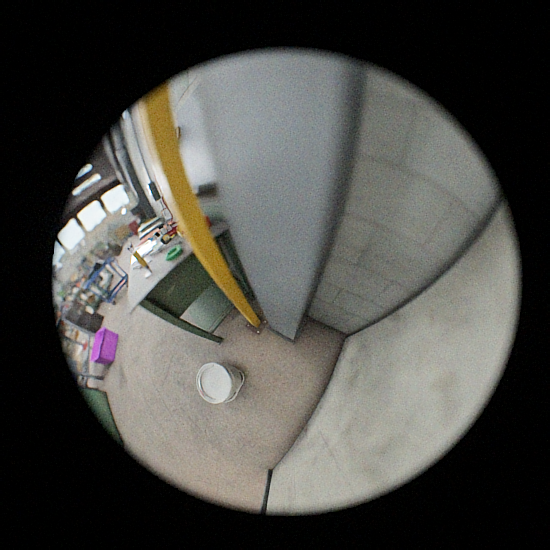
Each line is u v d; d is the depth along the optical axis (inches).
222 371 23.91
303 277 10.23
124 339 26.43
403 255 12.13
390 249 12.97
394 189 7.74
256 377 30.28
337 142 2.51
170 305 18.35
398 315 16.00
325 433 11.90
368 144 5.73
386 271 15.59
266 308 24.24
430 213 6.44
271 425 19.81
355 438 6.57
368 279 18.87
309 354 35.53
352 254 17.49
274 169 4.59
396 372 9.84
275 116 2.24
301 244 7.72
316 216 5.71
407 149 3.75
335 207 13.24
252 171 5.10
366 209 11.50
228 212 8.81
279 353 35.91
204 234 11.97
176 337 35.63
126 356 21.41
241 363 32.99
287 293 14.05
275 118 2.32
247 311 30.10
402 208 8.55
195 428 14.31
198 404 20.81
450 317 5.41
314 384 28.79
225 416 20.11
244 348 36.54
